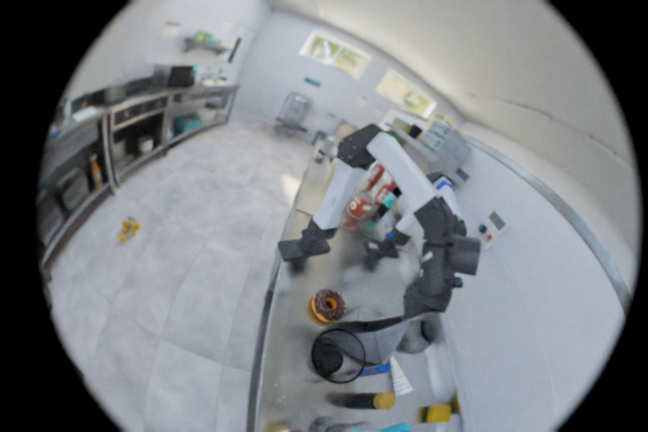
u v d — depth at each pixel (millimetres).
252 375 661
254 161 2466
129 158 983
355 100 3778
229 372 715
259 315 1113
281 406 245
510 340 340
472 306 552
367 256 778
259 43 2663
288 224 1372
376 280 696
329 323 473
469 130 3660
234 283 1180
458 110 3639
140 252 827
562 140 940
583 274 177
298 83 3461
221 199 1664
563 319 194
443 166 746
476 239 275
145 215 1016
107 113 408
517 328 339
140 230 915
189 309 850
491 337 413
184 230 1202
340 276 626
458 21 800
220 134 2550
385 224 1076
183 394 436
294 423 221
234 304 1069
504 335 371
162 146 1397
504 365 305
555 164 1455
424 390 392
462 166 852
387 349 393
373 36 2335
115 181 905
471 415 268
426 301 319
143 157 1133
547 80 543
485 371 353
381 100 3760
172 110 1769
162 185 1308
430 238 305
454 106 3589
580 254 206
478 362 400
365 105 3856
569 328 158
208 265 1150
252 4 1467
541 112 987
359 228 905
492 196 632
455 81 2277
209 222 1407
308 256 621
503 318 408
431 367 476
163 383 402
